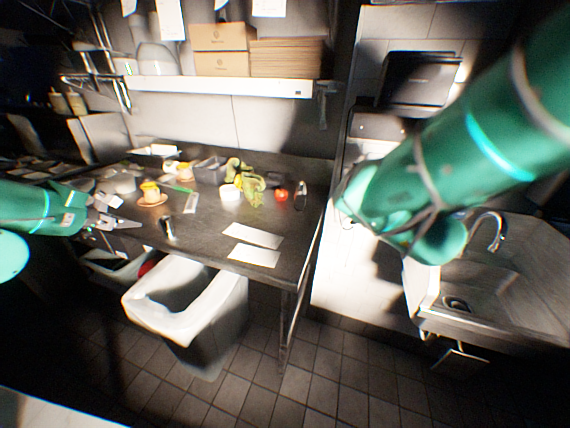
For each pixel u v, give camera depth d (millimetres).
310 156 1185
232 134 1301
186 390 1070
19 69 1611
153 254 1387
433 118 204
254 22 964
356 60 650
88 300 1484
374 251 996
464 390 1108
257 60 720
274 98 1111
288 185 1215
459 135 172
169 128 1433
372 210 298
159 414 983
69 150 1380
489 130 153
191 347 827
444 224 310
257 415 998
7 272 340
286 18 918
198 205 976
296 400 1054
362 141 765
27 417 397
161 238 759
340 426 974
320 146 1163
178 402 1025
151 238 757
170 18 565
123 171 1308
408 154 223
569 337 530
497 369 1198
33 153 1496
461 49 562
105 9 1152
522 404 1057
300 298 1281
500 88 144
